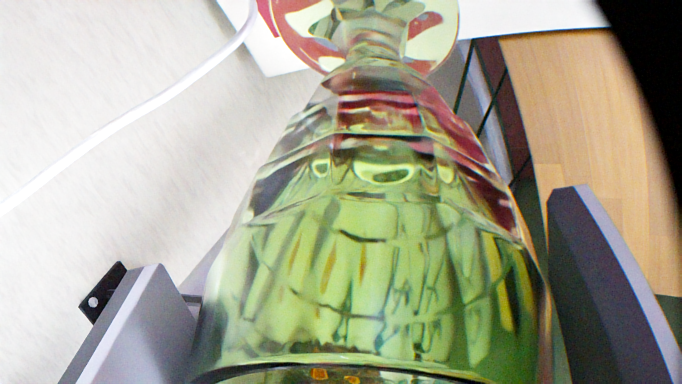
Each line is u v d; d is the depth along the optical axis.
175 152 0.363
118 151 0.339
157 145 0.355
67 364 0.336
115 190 0.341
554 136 0.410
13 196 0.267
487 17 0.208
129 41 0.335
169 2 0.349
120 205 0.344
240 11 0.338
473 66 0.701
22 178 0.308
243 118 0.396
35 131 0.309
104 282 0.339
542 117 0.408
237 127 0.393
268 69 0.366
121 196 0.344
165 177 0.360
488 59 0.723
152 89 0.348
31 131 0.307
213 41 0.374
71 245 0.329
